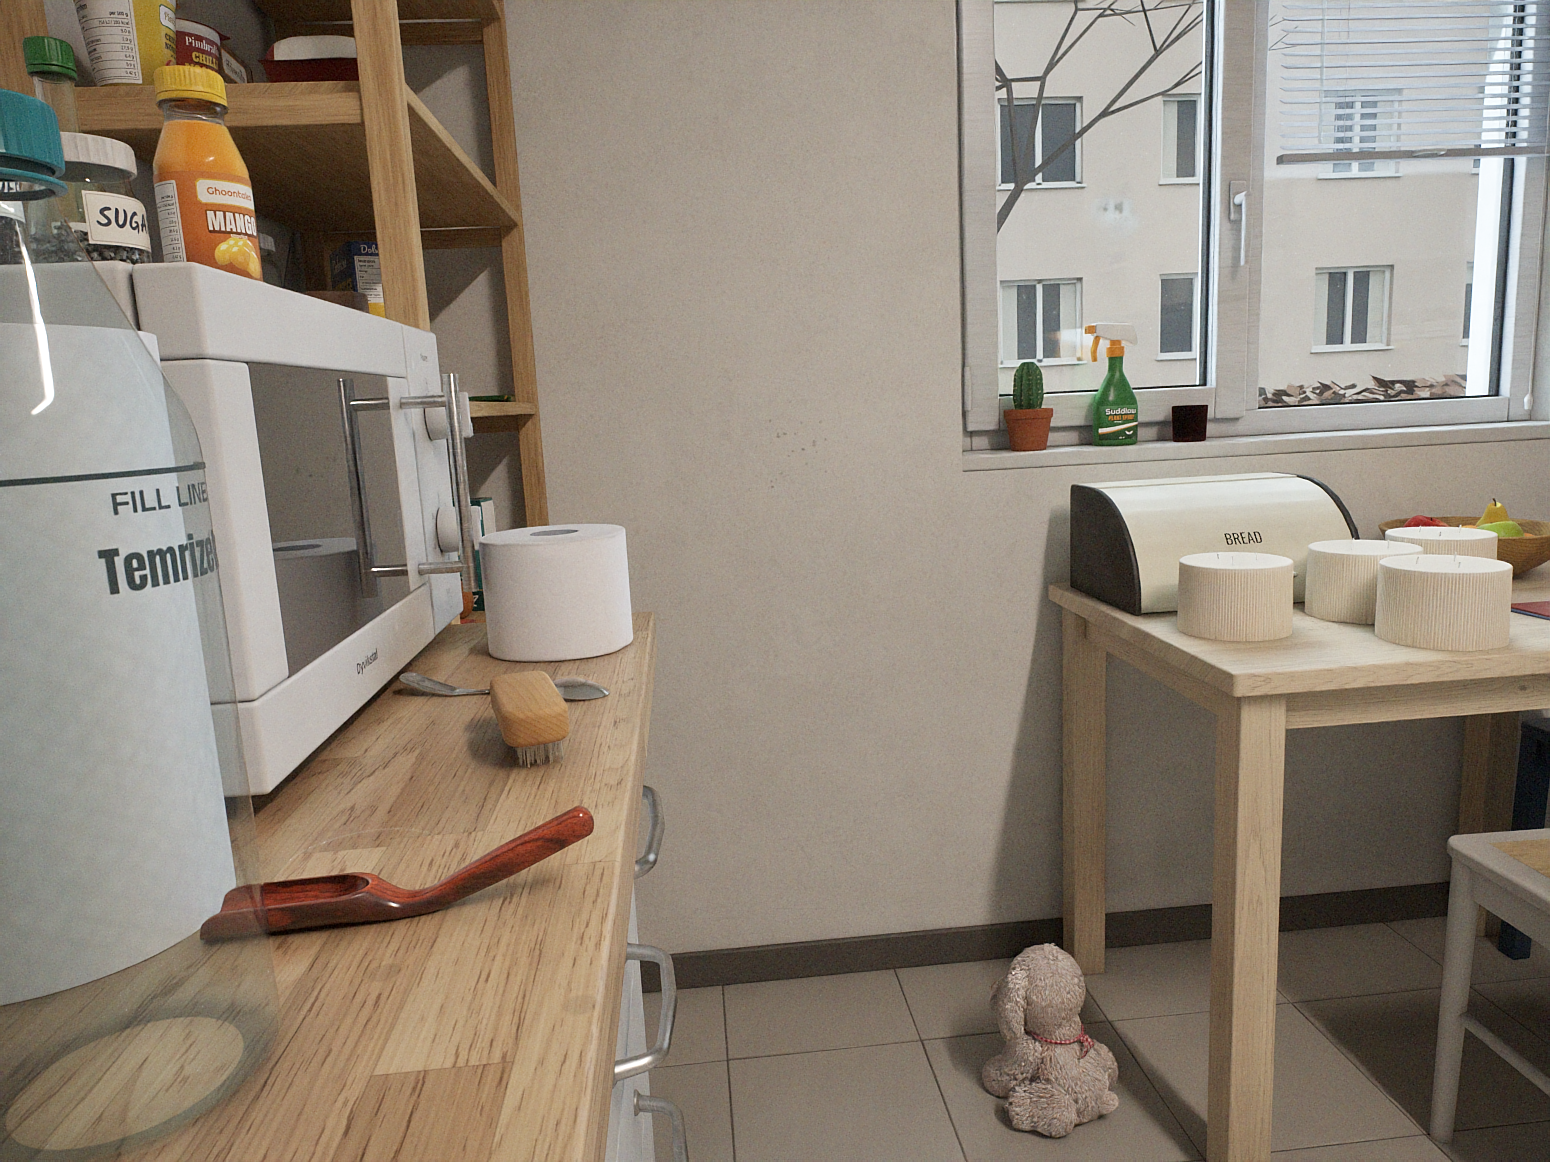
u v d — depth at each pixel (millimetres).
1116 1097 1520
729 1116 1594
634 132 1703
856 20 1706
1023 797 1960
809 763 1910
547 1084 298
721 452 1802
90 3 958
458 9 1555
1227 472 1892
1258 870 1307
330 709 593
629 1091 842
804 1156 1502
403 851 464
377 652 687
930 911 1981
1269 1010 1342
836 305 1779
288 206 1421
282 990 355
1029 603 1898
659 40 1684
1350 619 1463
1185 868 2015
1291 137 1883
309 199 1383
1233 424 2002
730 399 1789
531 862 407
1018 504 1866
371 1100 295
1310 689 1251
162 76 647
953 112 1744
